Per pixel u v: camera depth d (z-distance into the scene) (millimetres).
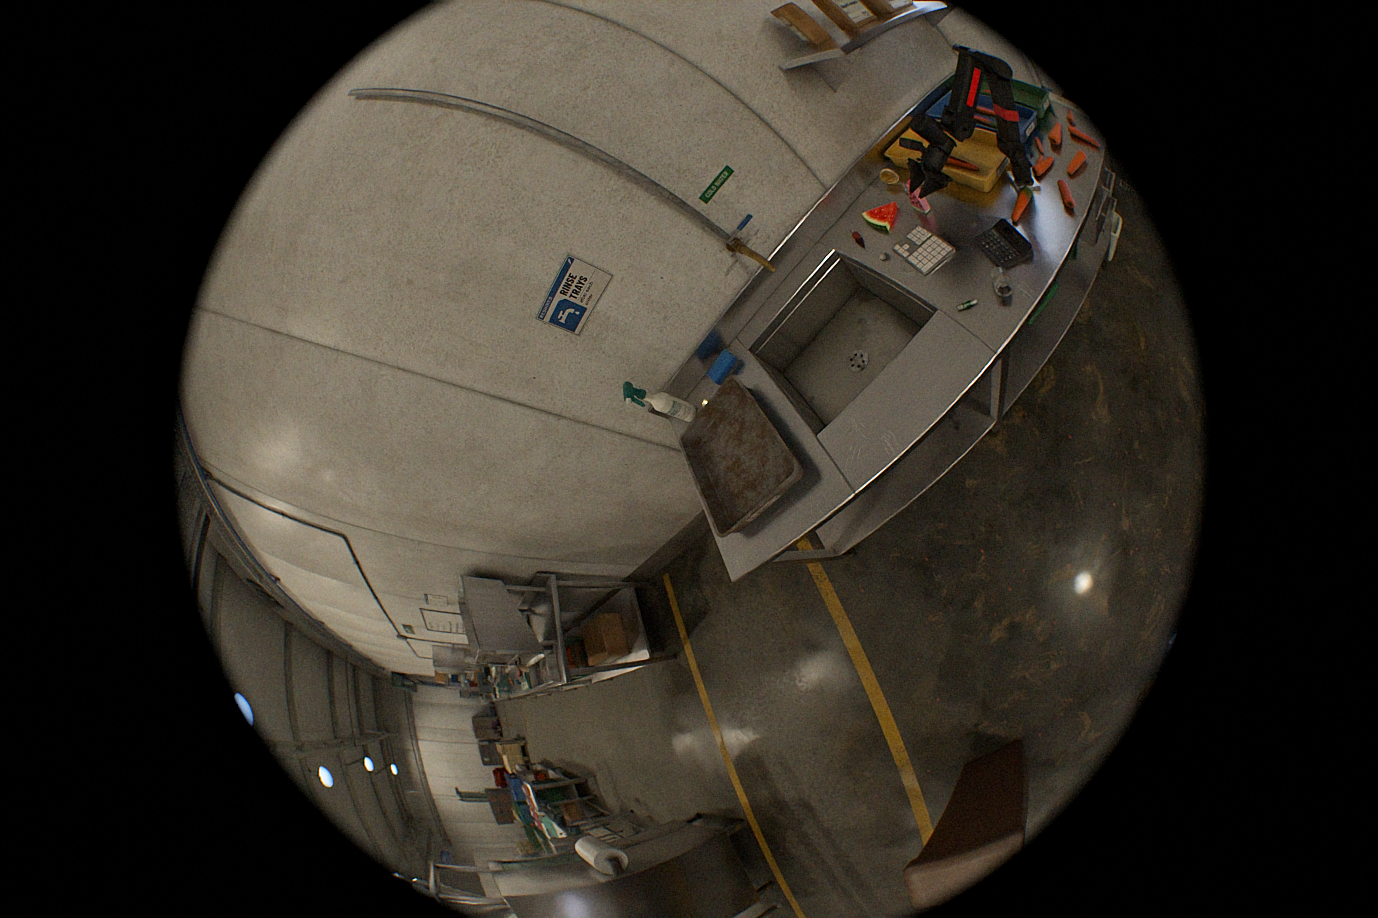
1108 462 460
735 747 1460
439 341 724
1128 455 361
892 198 628
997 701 581
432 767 4937
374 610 1819
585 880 442
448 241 540
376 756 2905
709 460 1010
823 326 1006
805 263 868
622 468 1414
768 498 735
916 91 377
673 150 565
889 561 1220
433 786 4219
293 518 789
